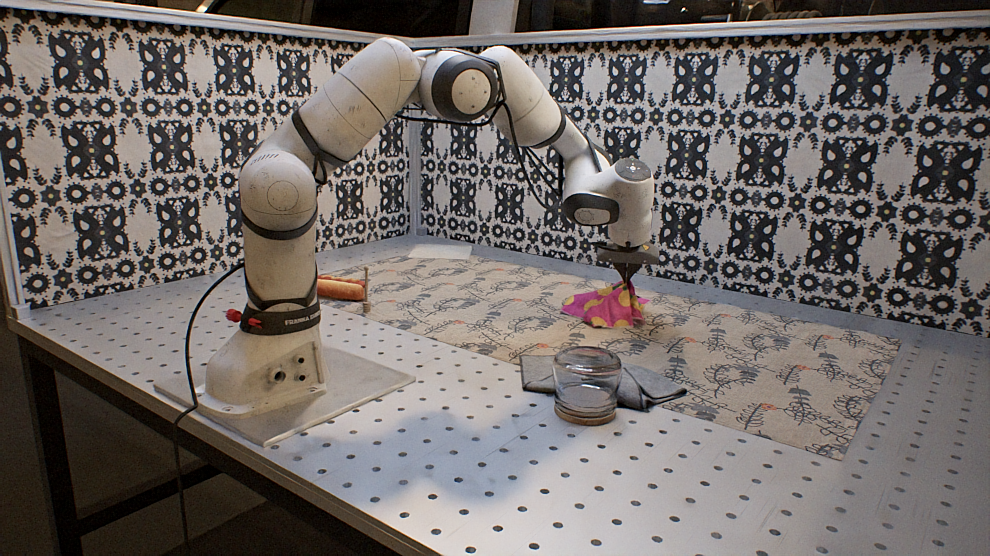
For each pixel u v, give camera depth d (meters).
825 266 1.652
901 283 1.560
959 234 1.476
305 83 2.002
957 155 1.448
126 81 1.605
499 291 1.749
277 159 0.969
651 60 1.818
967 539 0.783
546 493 0.869
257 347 1.055
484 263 2.043
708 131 1.763
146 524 1.987
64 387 2.890
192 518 2.020
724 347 1.381
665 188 1.868
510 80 1.140
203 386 1.105
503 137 2.167
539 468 0.915
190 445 1.085
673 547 0.758
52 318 1.473
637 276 1.933
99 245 1.619
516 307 1.617
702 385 1.193
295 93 1.981
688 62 1.759
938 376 1.258
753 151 1.702
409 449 0.957
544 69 2.028
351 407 1.073
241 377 1.029
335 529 0.876
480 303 1.643
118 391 1.194
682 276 1.881
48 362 1.413
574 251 2.085
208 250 1.847
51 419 1.548
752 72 1.667
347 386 1.137
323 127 1.029
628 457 0.948
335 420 1.038
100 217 1.609
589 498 0.848
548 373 1.225
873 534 0.789
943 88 1.440
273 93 1.920
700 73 1.745
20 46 1.426
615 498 0.849
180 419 1.007
